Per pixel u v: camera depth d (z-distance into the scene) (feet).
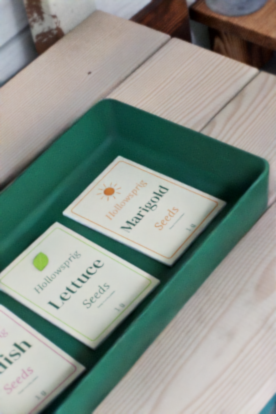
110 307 2.481
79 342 2.433
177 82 3.071
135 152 2.862
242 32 4.053
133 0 3.936
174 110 2.984
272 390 2.320
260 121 2.896
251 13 4.082
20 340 2.451
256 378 2.306
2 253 2.670
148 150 2.846
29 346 2.434
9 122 3.059
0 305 2.536
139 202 2.711
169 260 2.556
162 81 3.085
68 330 2.451
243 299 2.468
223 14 4.091
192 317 2.454
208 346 2.388
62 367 2.377
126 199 2.726
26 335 2.459
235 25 4.054
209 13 4.123
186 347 2.396
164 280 2.527
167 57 3.162
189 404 2.285
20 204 2.694
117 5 3.871
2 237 2.677
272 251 2.559
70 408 2.183
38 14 3.295
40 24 3.325
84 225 2.697
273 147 2.815
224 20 4.081
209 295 2.493
